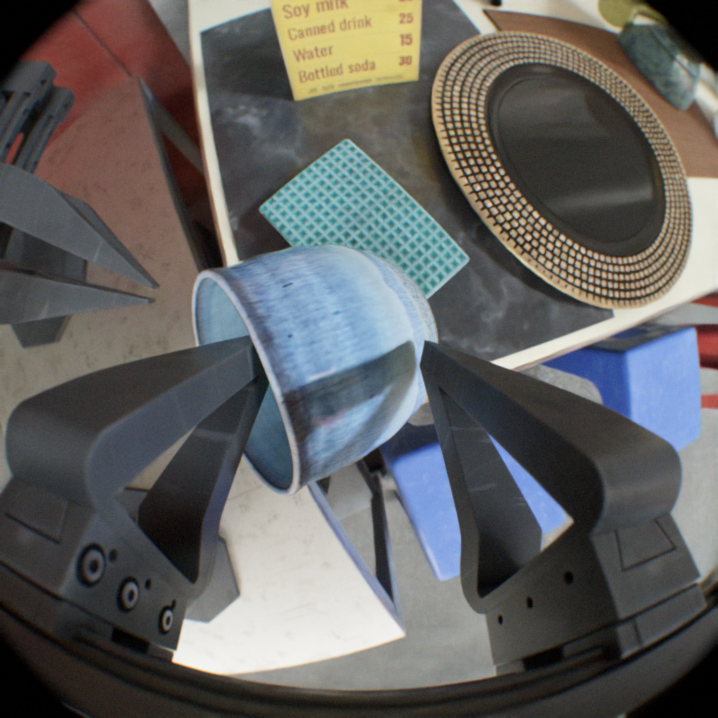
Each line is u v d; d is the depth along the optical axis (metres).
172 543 0.057
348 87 0.211
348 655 0.994
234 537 0.323
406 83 0.214
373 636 0.331
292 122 0.215
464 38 0.211
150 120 0.309
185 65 0.366
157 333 0.314
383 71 0.201
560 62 0.199
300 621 0.329
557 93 0.208
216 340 0.141
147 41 0.278
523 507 0.066
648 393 0.494
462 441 0.078
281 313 0.085
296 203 0.197
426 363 0.101
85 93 0.302
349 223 0.197
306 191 0.196
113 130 0.302
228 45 0.210
